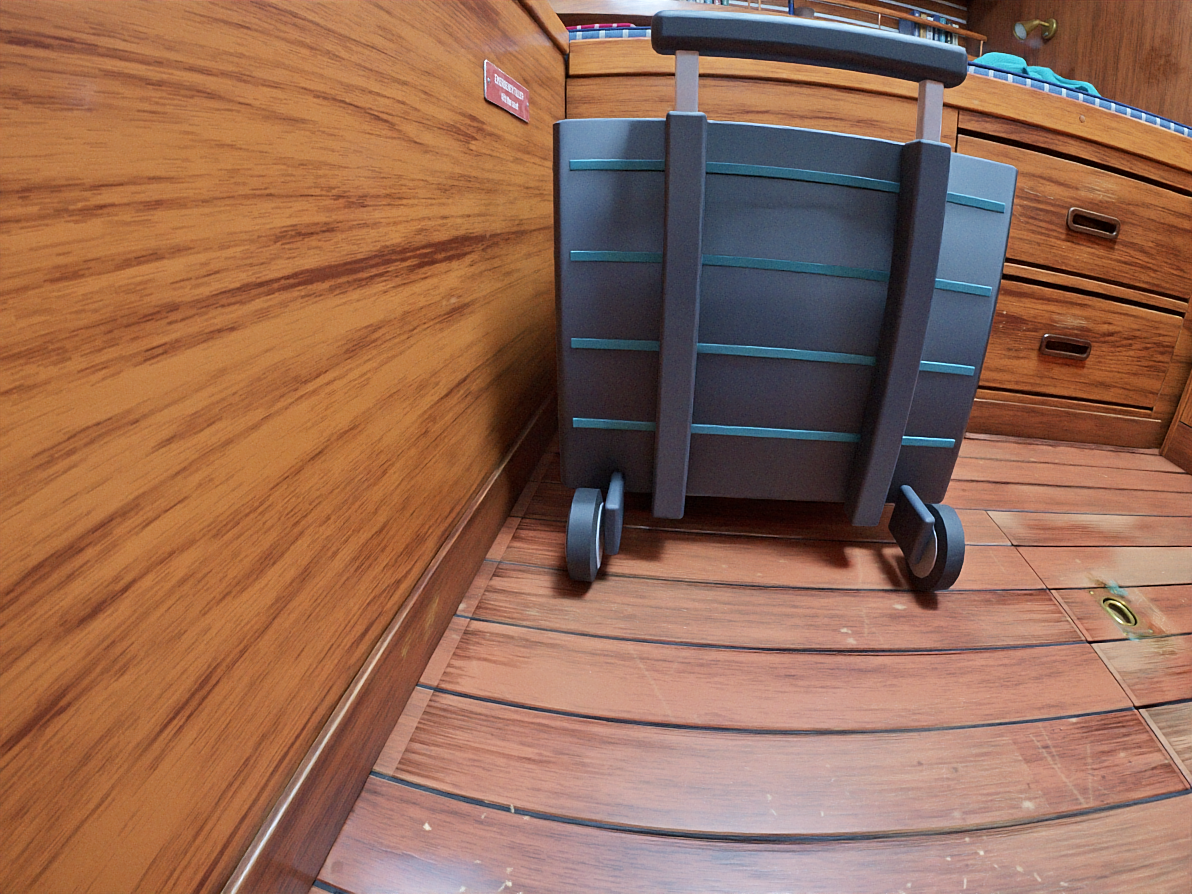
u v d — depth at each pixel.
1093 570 0.395
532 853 0.217
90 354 0.106
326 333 0.225
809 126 0.586
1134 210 0.521
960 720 0.274
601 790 0.254
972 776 0.234
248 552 0.179
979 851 0.191
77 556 0.104
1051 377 0.663
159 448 0.135
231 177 0.149
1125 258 0.555
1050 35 1.040
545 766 0.268
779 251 0.352
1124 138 0.478
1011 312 0.636
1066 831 0.186
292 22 0.156
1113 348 0.617
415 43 0.251
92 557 0.109
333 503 0.240
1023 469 0.604
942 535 0.365
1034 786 0.217
